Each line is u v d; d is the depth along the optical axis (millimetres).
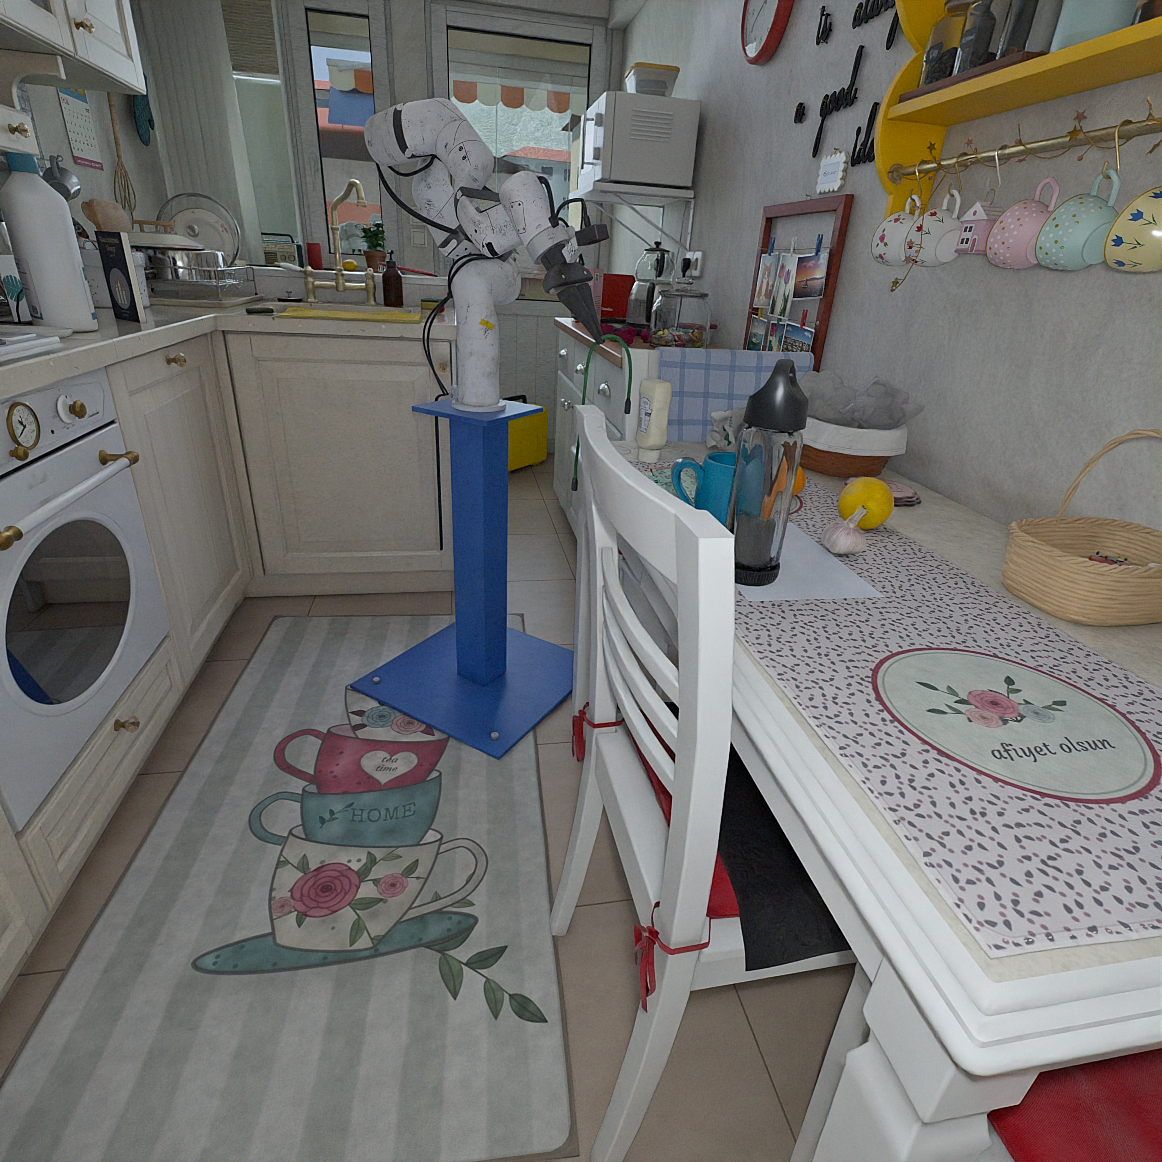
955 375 1153
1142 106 832
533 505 3198
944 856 416
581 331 2335
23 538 994
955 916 379
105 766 1207
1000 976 347
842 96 1440
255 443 1941
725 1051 1005
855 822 446
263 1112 897
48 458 1062
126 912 1150
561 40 3181
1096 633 706
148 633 1386
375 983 1064
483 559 1629
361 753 1548
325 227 3326
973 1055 327
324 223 3318
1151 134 822
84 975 1049
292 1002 1030
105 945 1095
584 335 2223
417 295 2414
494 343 1446
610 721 963
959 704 570
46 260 1211
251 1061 952
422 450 2043
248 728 1605
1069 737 536
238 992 1039
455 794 1447
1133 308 850
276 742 1565
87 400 1179
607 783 918
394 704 1702
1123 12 777
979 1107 389
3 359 975
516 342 3757
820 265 1513
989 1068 325
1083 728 549
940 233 1040
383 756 1543
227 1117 890
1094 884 403
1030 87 902
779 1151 894
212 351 1806
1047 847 429
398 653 1942
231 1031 987
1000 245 907
